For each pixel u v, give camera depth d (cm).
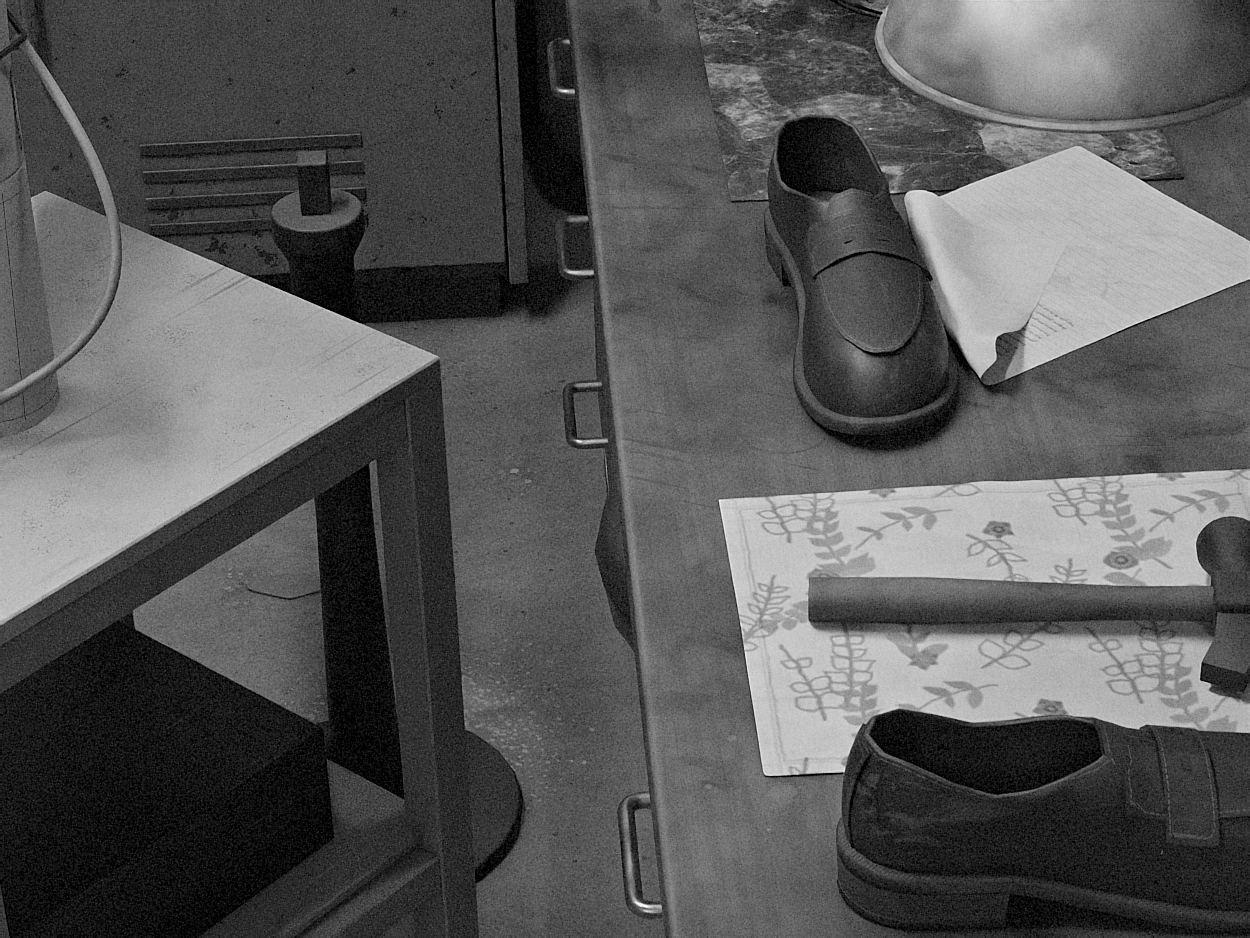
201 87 305.8
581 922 246.0
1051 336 198.7
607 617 280.6
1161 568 176.7
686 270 207.3
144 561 186.2
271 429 194.7
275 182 312.0
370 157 311.1
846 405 187.7
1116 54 146.5
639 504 183.8
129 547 184.4
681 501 183.9
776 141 204.2
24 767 212.7
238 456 192.2
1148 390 193.0
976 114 148.7
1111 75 146.6
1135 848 149.2
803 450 188.2
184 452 192.7
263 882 216.1
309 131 309.1
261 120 308.2
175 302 208.5
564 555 289.0
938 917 151.1
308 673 274.6
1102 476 185.0
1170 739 150.6
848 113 225.8
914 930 151.6
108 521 186.5
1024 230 210.4
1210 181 215.9
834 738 164.3
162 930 209.1
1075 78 146.7
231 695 218.9
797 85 229.9
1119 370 195.1
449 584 210.9
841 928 151.9
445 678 214.2
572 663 274.9
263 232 315.0
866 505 182.9
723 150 221.4
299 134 309.2
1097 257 207.0
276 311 207.1
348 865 218.7
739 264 207.8
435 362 201.5
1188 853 149.2
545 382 315.1
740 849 157.1
